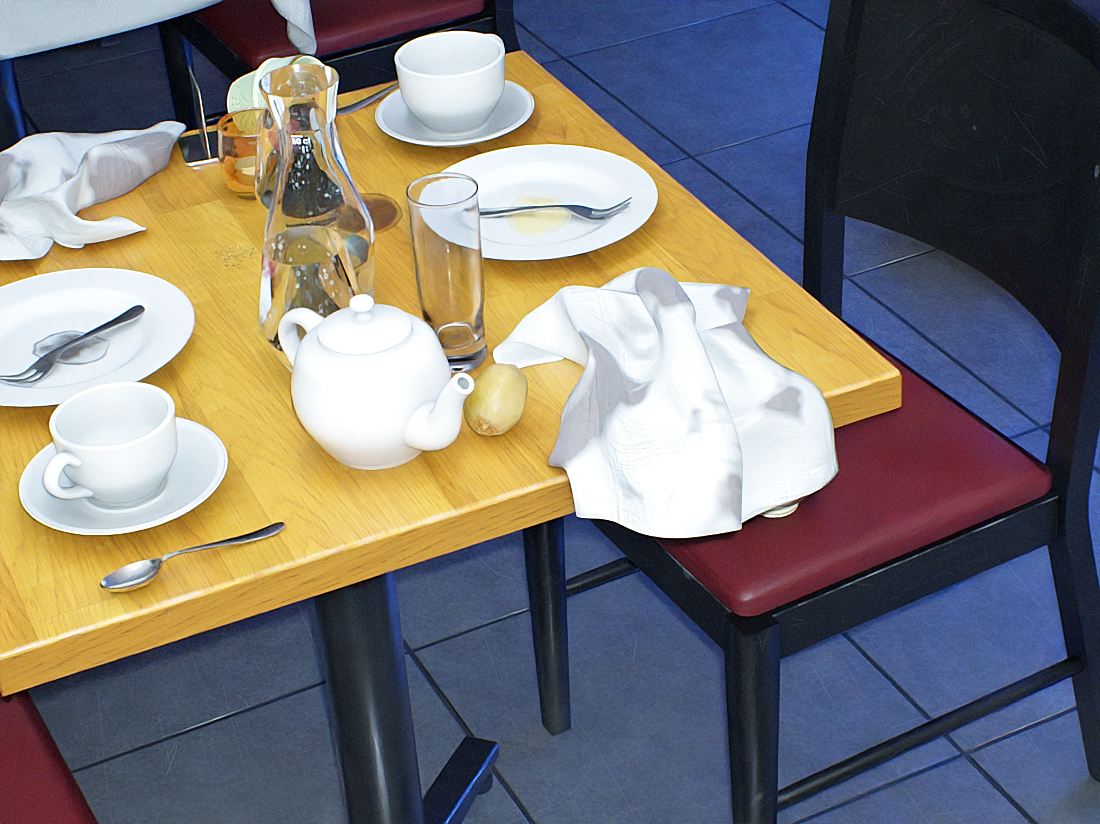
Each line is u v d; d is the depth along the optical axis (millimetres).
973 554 2041
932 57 2151
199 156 2028
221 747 2472
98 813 2393
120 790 2422
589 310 1665
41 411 1683
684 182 3551
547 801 2367
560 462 1559
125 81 4014
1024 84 2065
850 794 2349
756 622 1934
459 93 1979
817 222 2299
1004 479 2027
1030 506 2053
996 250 2141
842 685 2497
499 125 2029
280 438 1632
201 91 3958
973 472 2031
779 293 1765
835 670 2520
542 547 2301
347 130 2065
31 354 1738
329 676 2020
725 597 1924
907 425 2101
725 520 1572
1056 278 2044
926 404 2130
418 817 2126
